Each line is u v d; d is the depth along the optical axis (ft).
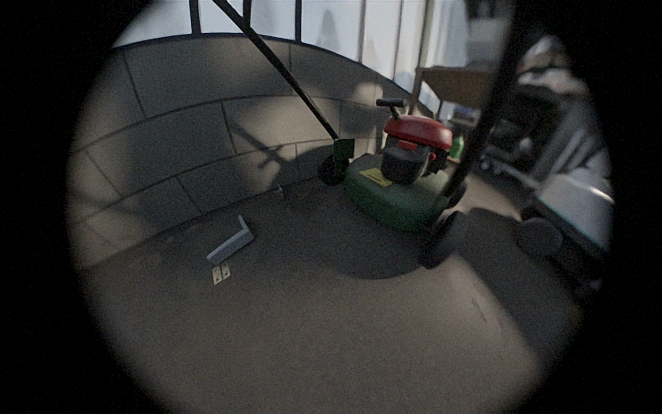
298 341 0.460
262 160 1.401
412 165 0.849
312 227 1.199
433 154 0.981
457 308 0.540
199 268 0.664
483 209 1.589
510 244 0.902
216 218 1.158
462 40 2.074
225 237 0.973
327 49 0.996
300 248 0.996
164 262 0.569
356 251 1.004
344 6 0.657
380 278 0.809
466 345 0.330
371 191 1.081
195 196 1.009
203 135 0.803
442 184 1.134
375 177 1.082
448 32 1.549
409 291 0.710
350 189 1.339
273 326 0.504
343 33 0.948
